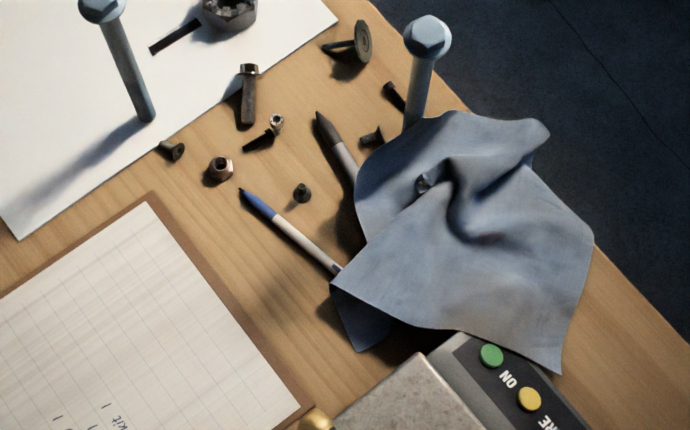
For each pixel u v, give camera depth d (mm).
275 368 785
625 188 1769
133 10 893
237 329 795
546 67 1849
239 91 870
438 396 717
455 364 741
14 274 812
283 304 806
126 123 856
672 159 1789
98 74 871
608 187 1770
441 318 779
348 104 867
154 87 867
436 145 852
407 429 709
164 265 812
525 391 743
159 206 830
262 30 888
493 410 730
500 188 837
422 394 717
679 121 1815
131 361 785
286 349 794
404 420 711
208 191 839
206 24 889
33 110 859
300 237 817
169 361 785
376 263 791
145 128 854
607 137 1802
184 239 820
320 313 804
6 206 829
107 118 857
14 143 848
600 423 777
